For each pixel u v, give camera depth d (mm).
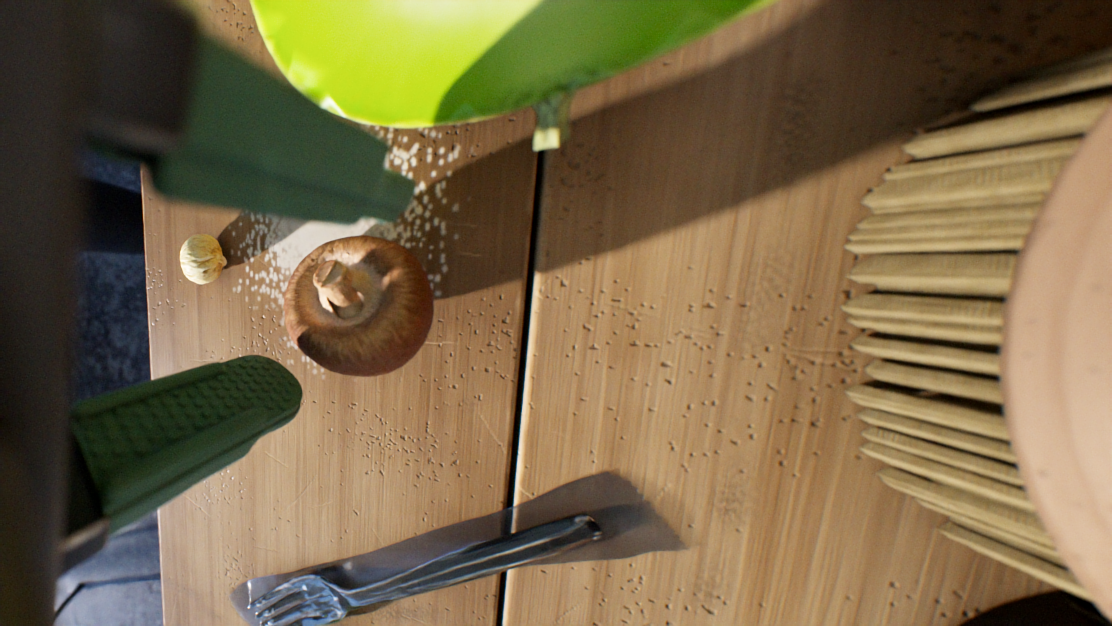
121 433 77
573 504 123
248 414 91
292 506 177
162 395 90
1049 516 63
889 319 84
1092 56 69
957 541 88
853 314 91
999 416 73
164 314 202
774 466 100
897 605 93
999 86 78
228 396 99
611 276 112
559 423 122
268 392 106
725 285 101
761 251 97
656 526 114
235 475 192
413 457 147
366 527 160
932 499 84
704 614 111
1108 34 72
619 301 111
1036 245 61
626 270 110
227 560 202
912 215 80
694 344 105
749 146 96
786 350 97
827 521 97
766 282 97
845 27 86
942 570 89
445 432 140
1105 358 56
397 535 154
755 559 104
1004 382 65
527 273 127
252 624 199
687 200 102
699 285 103
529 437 127
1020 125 69
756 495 103
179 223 190
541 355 122
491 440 133
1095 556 60
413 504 149
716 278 101
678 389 108
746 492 103
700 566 110
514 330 125
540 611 132
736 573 106
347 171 52
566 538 121
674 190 103
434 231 133
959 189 74
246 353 179
